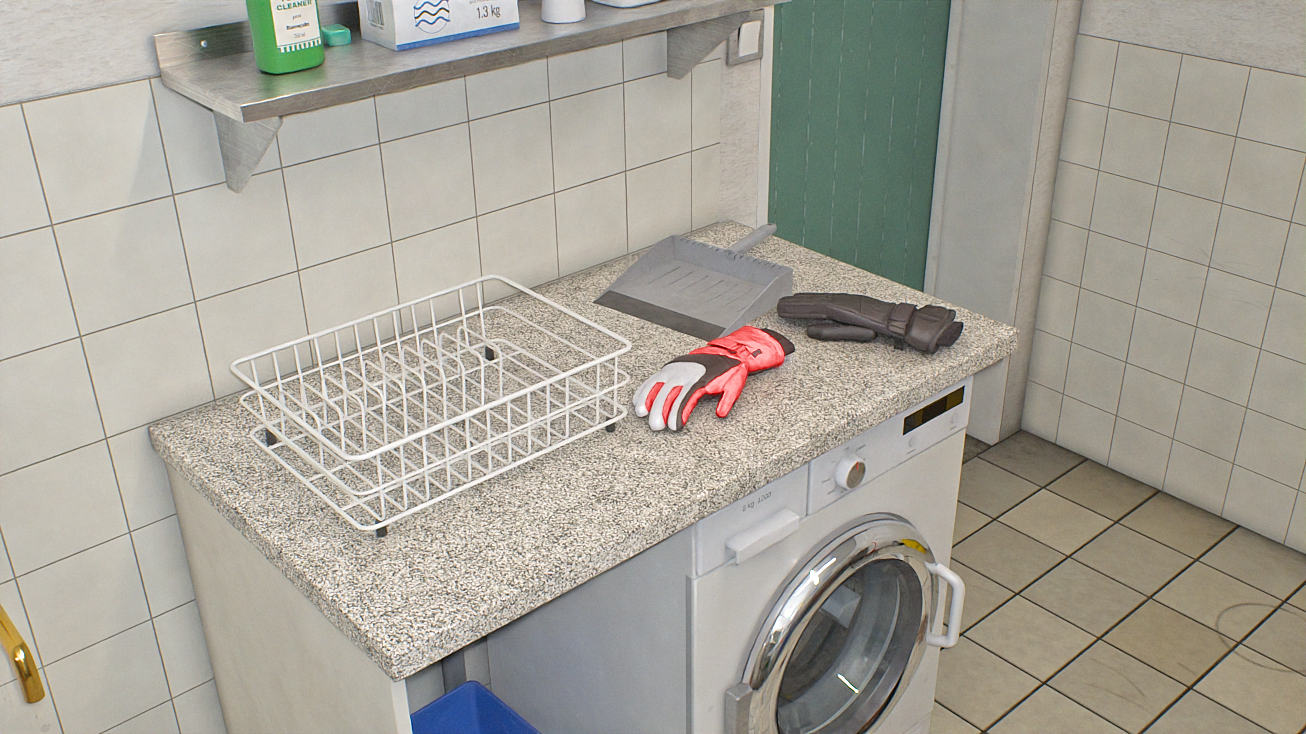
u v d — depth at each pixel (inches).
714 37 79.48
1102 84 115.92
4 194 59.38
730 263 83.73
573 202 82.79
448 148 74.88
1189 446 121.22
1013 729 97.01
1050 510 122.48
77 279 63.01
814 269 85.20
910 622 82.85
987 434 132.91
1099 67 115.60
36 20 57.79
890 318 74.17
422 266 76.57
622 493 61.83
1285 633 106.38
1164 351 119.94
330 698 60.94
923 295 81.34
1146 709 98.71
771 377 71.98
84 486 67.05
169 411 68.80
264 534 59.26
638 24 69.58
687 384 68.26
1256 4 103.56
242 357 64.34
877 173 120.44
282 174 68.38
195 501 67.52
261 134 60.77
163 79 61.88
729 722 73.45
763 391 70.57
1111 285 121.94
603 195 84.33
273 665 66.41
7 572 65.89
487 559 57.29
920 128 122.50
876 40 113.55
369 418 68.54
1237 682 101.25
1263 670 102.43
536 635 83.77
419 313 77.64
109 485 67.98
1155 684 101.14
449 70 62.59
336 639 57.50
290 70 60.41
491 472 63.65
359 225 72.66
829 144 114.22
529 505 61.03
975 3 117.26
